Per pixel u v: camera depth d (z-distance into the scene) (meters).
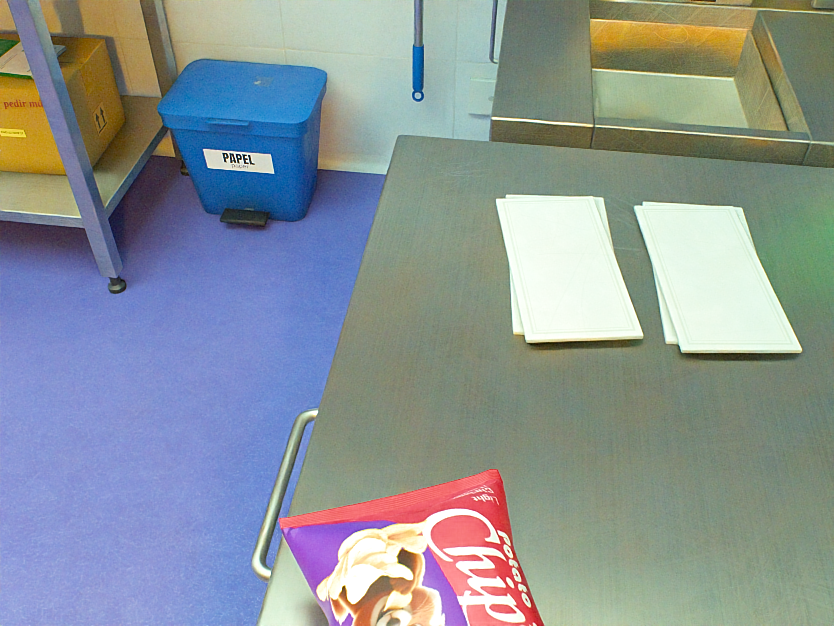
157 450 1.603
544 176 0.716
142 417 1.663
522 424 0.515
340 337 0.571
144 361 1.776
